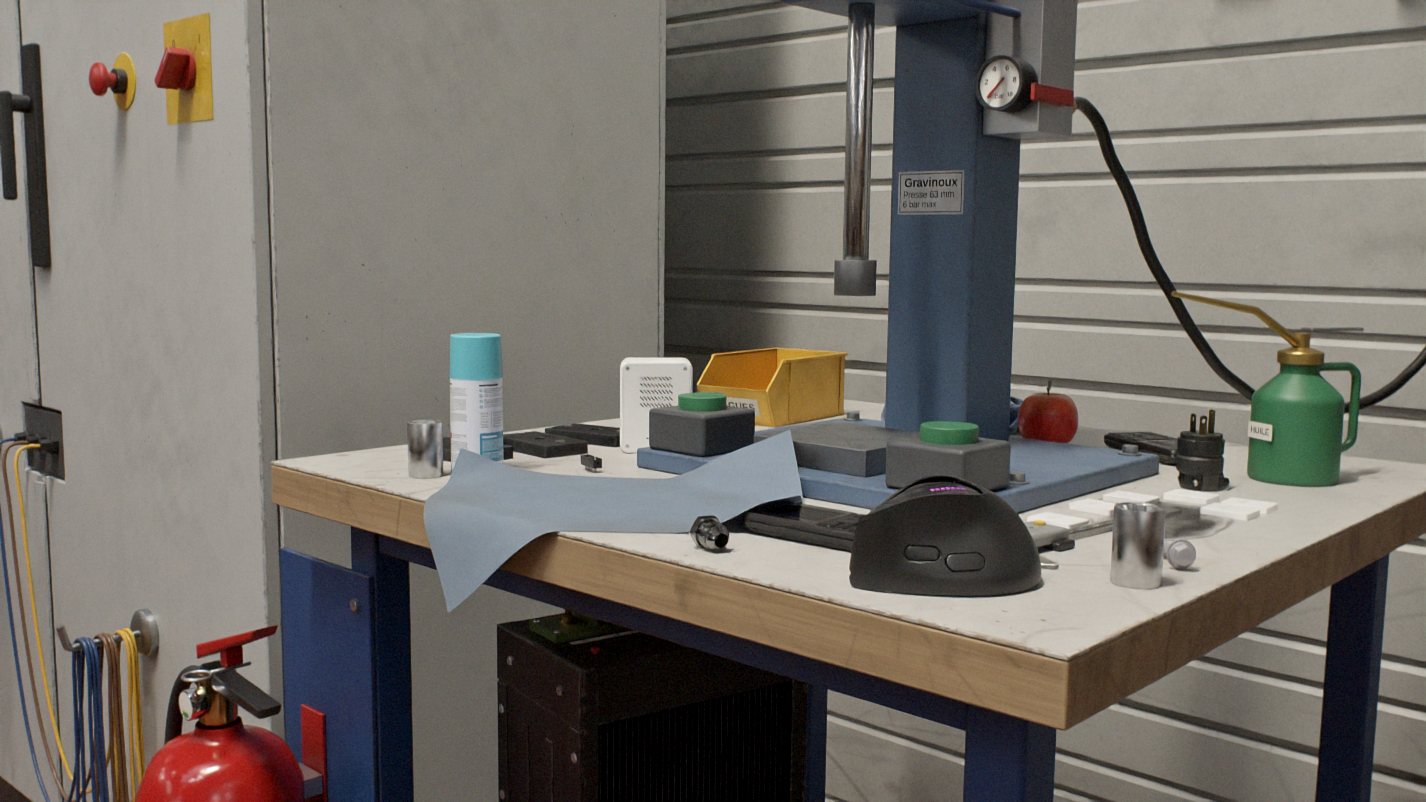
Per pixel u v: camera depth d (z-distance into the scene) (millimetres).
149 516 1634
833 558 845
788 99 2179
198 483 1532
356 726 1209
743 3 2226
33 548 1922
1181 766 1802
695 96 2328
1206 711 1771
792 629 772
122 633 1630
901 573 757
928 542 758
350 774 1224
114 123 1606
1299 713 1685
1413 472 1194
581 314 1740
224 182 1426
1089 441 1363
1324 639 1656
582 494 1046
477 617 1660
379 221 1501
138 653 1694
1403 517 1063
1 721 2087
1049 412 1280
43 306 1815
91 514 1761
